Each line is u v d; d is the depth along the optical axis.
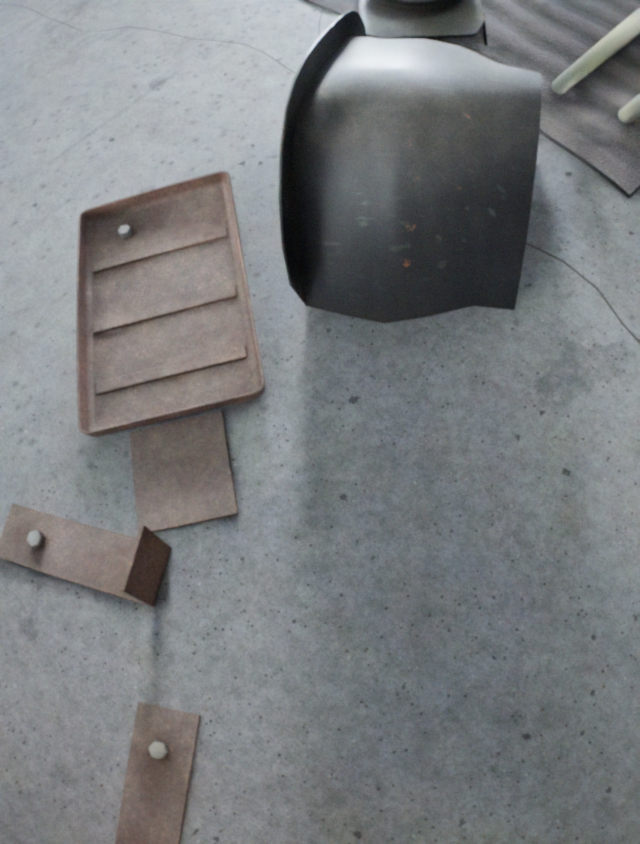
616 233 0.753
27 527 0.663
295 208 0.640
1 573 0.648
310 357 0.719
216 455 0.678
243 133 0.885
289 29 0.992
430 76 0.595
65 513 0.671
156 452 0.686
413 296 0.693
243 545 0.639
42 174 0.903
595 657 0.558
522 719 0.543
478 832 0.502
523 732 0.537
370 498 0.647
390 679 0.572
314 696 0.571
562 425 0.658
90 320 0.767
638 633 0.561
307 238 0.661
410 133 0.583
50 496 0.681
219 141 0.883
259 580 0.623
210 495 0.660
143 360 0.735
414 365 0.703
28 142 0.944
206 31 1.018
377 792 0.528
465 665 0.570
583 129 0.831
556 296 0.722
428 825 0.510
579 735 0.529
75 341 0.763
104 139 0.918
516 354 0.697
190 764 0.549
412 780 0.530
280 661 0.588
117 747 0.563
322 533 0.637
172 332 0.747
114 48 1.032
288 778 0.541
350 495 0.650
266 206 0.819
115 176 0.878
